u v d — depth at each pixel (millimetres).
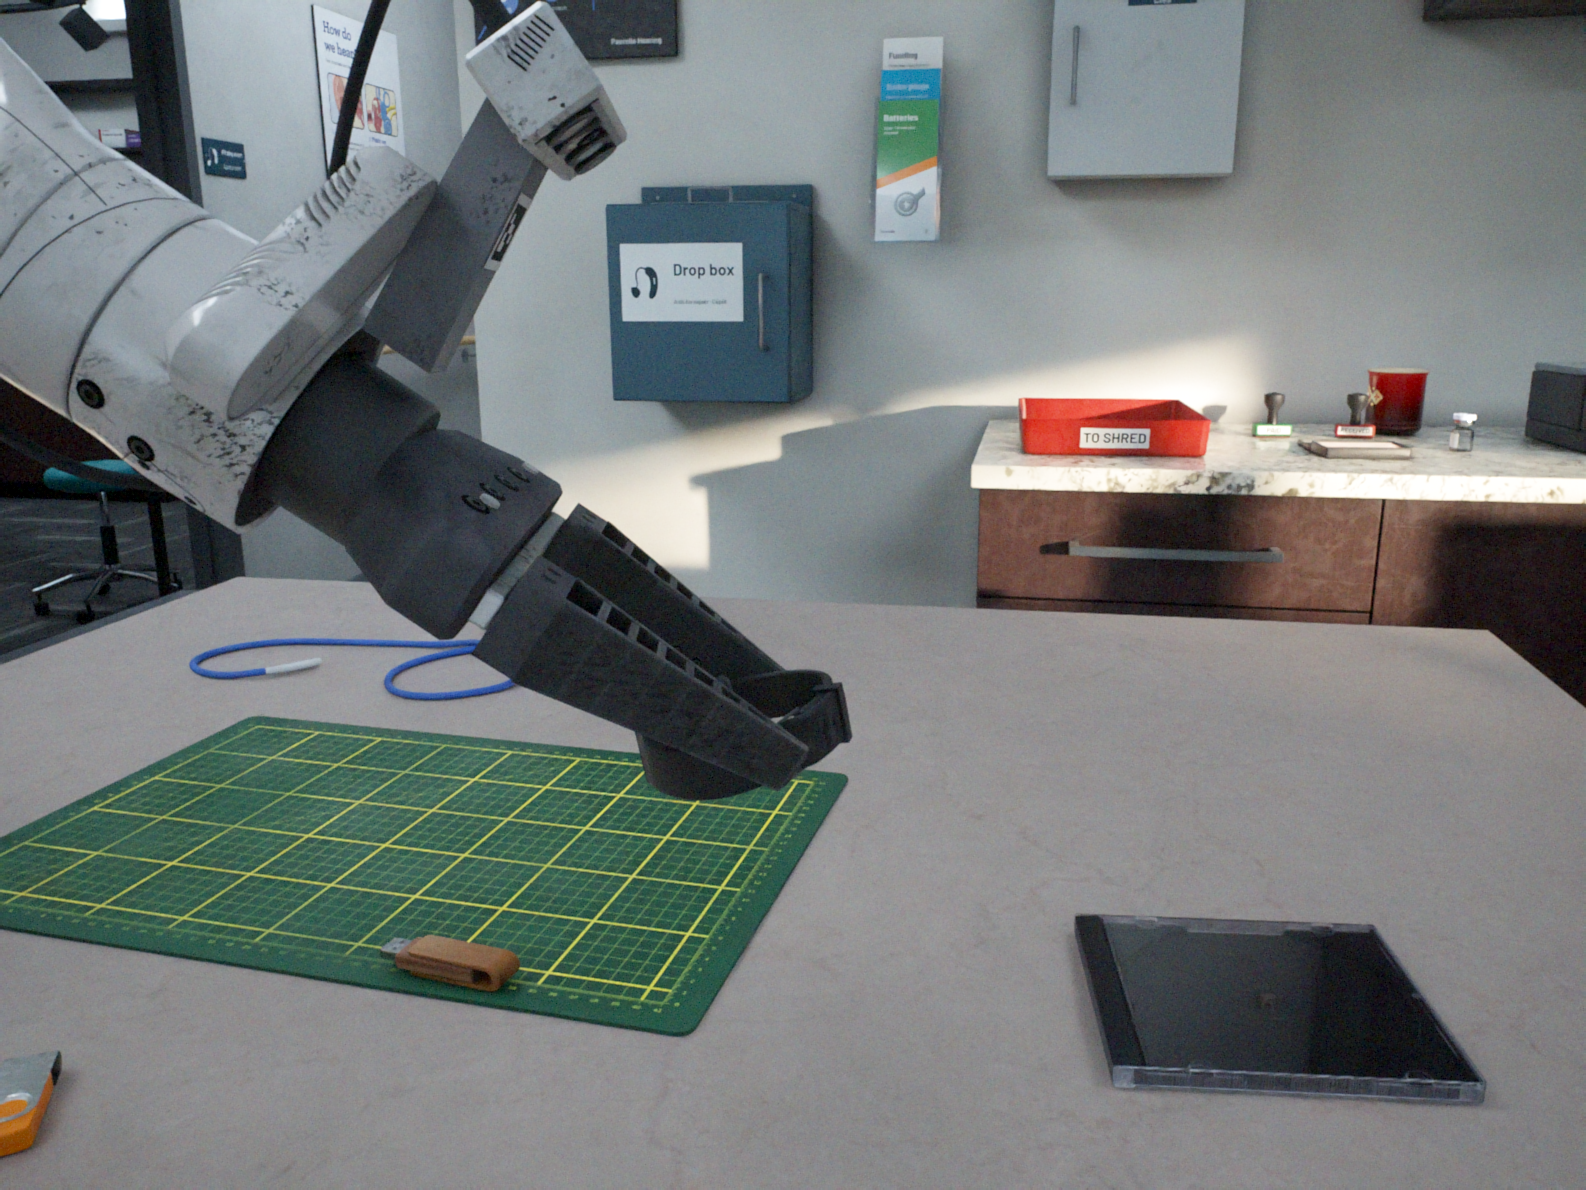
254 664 1059
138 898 654
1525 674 1020
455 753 853
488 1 327
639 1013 550
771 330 2010
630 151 2193
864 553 2289
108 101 6796
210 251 336
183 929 623
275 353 299
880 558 2286
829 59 2096
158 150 3599
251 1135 476
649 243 2012
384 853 704
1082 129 1966
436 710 944
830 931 623
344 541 340
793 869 687
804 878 678
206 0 3673
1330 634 1136
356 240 311
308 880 673
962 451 2212
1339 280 2034
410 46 4847
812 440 2256
